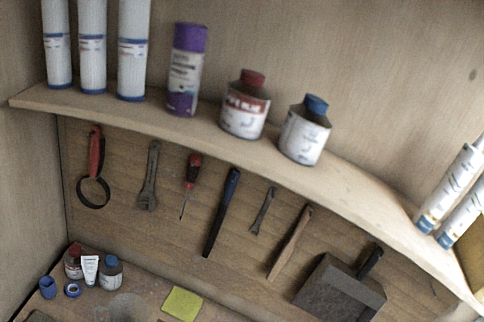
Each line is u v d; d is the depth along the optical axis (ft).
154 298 3.824
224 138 1.637
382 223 1.266
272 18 1.239
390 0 0.654
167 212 3.093
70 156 3.169
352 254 2.119
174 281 3.935
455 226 1.022
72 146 3.044
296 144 1.455
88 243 4.291
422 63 0.783
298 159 1.512
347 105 1.368
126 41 1.540
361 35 0.953
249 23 1.355
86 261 3.586
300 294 2.600
